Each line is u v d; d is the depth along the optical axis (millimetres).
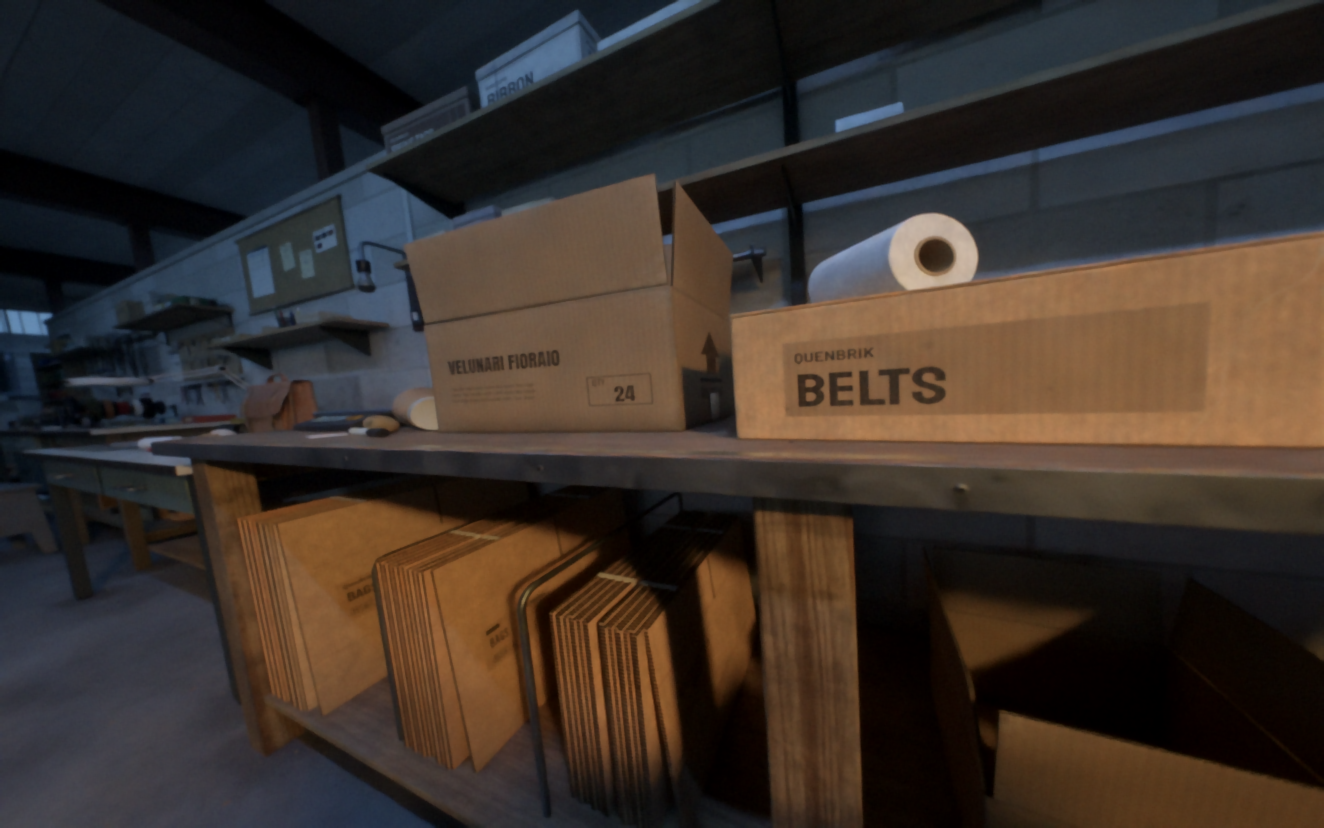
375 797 745
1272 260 216
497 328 560
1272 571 712
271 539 757
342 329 1638
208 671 1132
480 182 1246
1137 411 247
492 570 717
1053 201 769
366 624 862
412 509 981
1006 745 385
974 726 411
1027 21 754
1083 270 252
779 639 325
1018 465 218
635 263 462
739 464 282
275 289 1979
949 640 520
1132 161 719
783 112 914
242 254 2071
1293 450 218
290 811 726
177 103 2039
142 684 1091
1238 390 227
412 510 980
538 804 589
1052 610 676
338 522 840
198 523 948
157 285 2617
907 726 691
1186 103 634
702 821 555
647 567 697
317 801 742
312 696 799
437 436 576
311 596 784
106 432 1805
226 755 852
